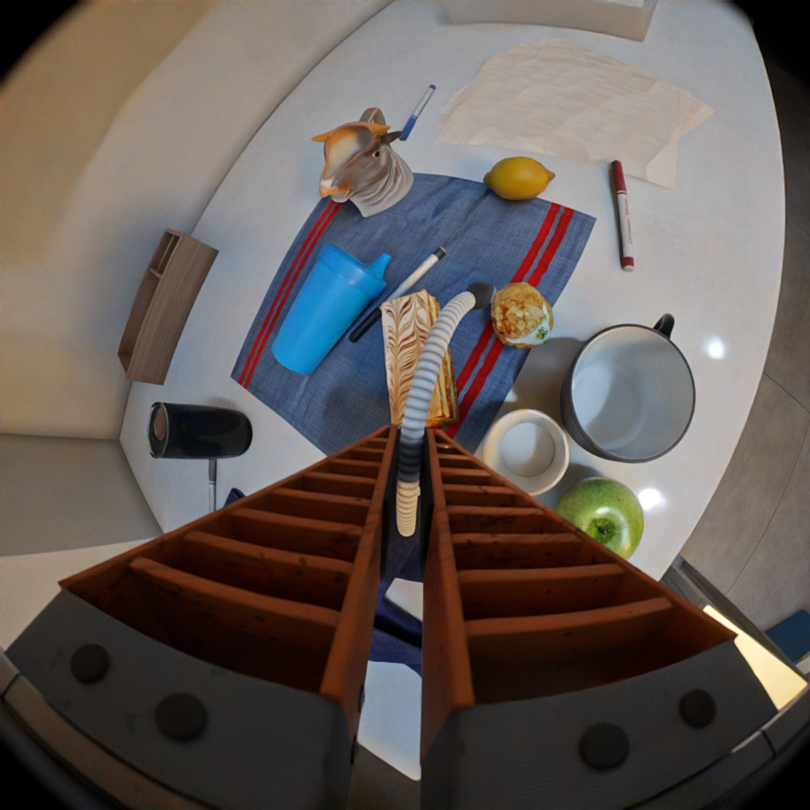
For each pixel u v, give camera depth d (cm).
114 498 49.3
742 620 35.2
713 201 19.7
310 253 39.7
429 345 9.1
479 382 29.4
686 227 21.4
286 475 37.9
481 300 11.8
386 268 34.5
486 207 30.3
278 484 5.5
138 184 41.1
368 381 34.1
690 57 16.9
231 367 44.3
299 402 37.8
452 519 5.2
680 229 21.7
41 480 37.0
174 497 49.6
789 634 45.0
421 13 39.4
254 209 47.5
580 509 19.8
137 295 49.2
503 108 29.8
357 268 27.9
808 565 52.7
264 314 42.1
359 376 34.6
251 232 46.6
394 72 38.9
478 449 29.0
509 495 6.0
